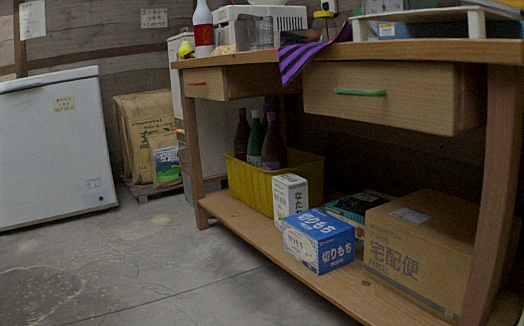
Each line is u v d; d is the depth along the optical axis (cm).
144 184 235.1
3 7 196.6
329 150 180.9
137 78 259.3
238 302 123.1
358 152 163.6
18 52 209.8
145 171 231.2
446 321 78.5
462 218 88.8
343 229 109.9
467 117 55.8
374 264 100.6
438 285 80.3
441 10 54.4
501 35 61.1
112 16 240.6
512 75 45.2
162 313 117.5
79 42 232.3
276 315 114.8
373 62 67.1
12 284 128.9
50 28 219.0
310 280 105.9
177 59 190.0
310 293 125.4
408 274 89.1
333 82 77.9
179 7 264.6
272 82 133.5
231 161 170.7
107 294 127.9
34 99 173.9
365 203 124.9
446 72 53.9
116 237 176.7
